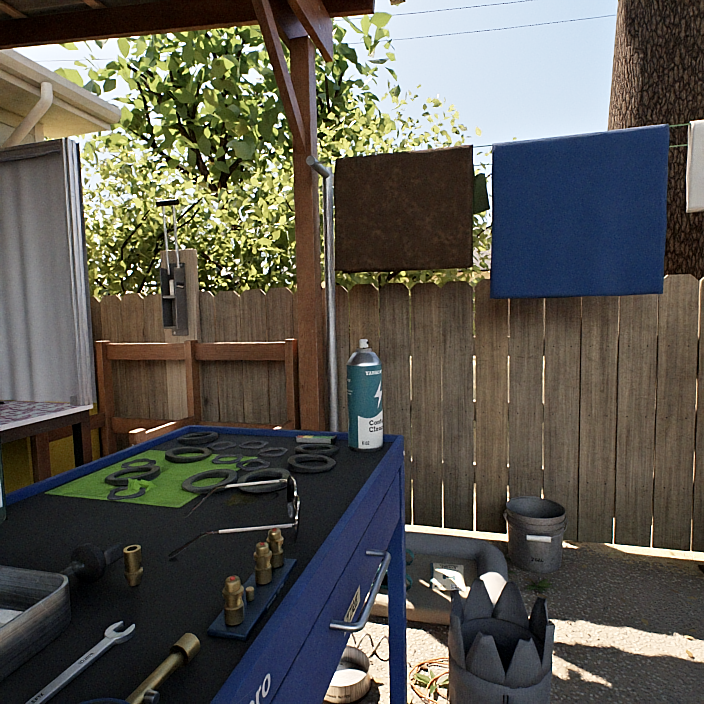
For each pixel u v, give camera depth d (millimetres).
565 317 2055
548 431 2112
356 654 1426
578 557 2033
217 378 2551
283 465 815
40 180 1979
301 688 421
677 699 1268
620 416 2028
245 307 2461
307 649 436
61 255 1970
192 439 964
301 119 2053
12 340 2072
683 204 2172
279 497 670
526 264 1791
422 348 2234
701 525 1978
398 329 2256
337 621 501
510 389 2141
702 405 1941
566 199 1735
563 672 1388
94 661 351
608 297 2001
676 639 1514
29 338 2045
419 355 2240
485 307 2140
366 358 873
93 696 319
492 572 1725
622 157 1678
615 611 1663
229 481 705
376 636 1569
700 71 2032
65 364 2013
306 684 433
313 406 2194
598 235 1712
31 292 2025
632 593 1772
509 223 1790
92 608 419
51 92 3587
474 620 1184
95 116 4155
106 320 2705
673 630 1558
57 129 4289
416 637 1559
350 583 576
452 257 1863
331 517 599
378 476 719
